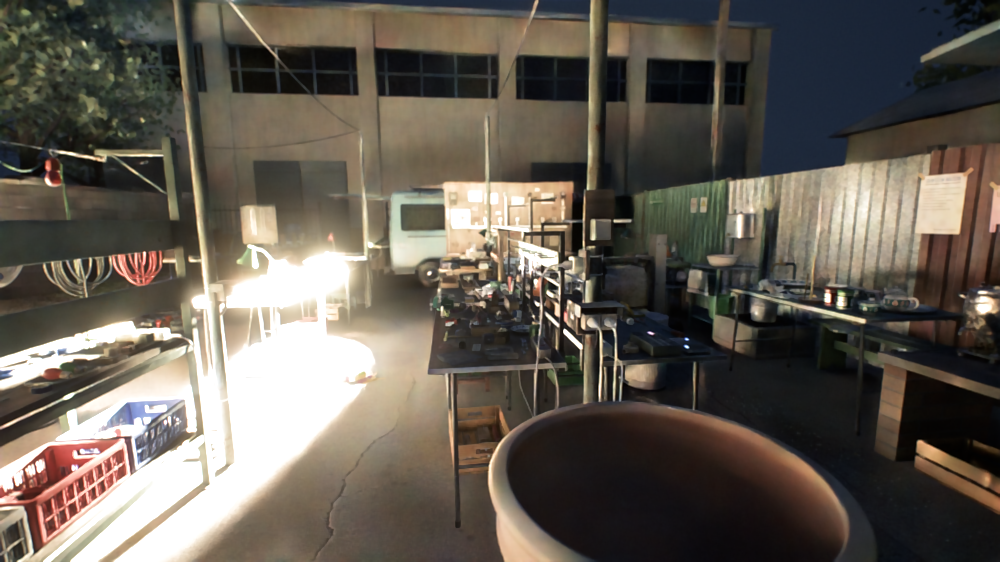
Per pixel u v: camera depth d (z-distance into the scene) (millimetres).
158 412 2145
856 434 2665
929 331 3274
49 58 7594
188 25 2087
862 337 2615
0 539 1331
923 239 3298
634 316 2597
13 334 1279
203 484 2213
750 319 4395
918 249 3350
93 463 1587
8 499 1472
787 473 1104
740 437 1230
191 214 11357
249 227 8268
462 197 7016
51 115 7789
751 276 5184
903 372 2318
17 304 5556
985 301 2197
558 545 789
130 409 2125
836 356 3829
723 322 4563
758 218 4807
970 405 2386
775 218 4801
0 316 1245
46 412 1337
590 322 1554
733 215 4906
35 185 7069
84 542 1460
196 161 2159
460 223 7069
